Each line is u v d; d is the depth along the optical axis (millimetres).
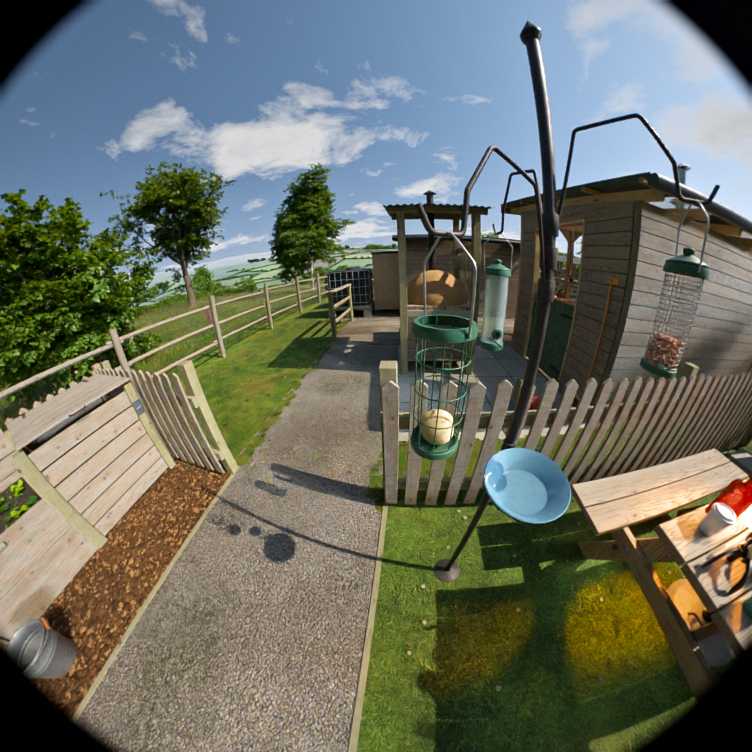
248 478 1516
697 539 224
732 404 616
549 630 487
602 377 1589
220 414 2299
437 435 318
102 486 860
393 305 6566
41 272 1797
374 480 1522
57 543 460
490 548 954
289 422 2187
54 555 416
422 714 308
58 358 2802
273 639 573
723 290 835
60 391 961
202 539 996
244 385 2940
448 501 1215
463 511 1214
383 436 1119
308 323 6029
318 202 11697
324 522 1217
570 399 839
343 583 866
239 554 958
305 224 12008
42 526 416
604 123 157
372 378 2970
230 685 351
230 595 729
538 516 317
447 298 2583
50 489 519
